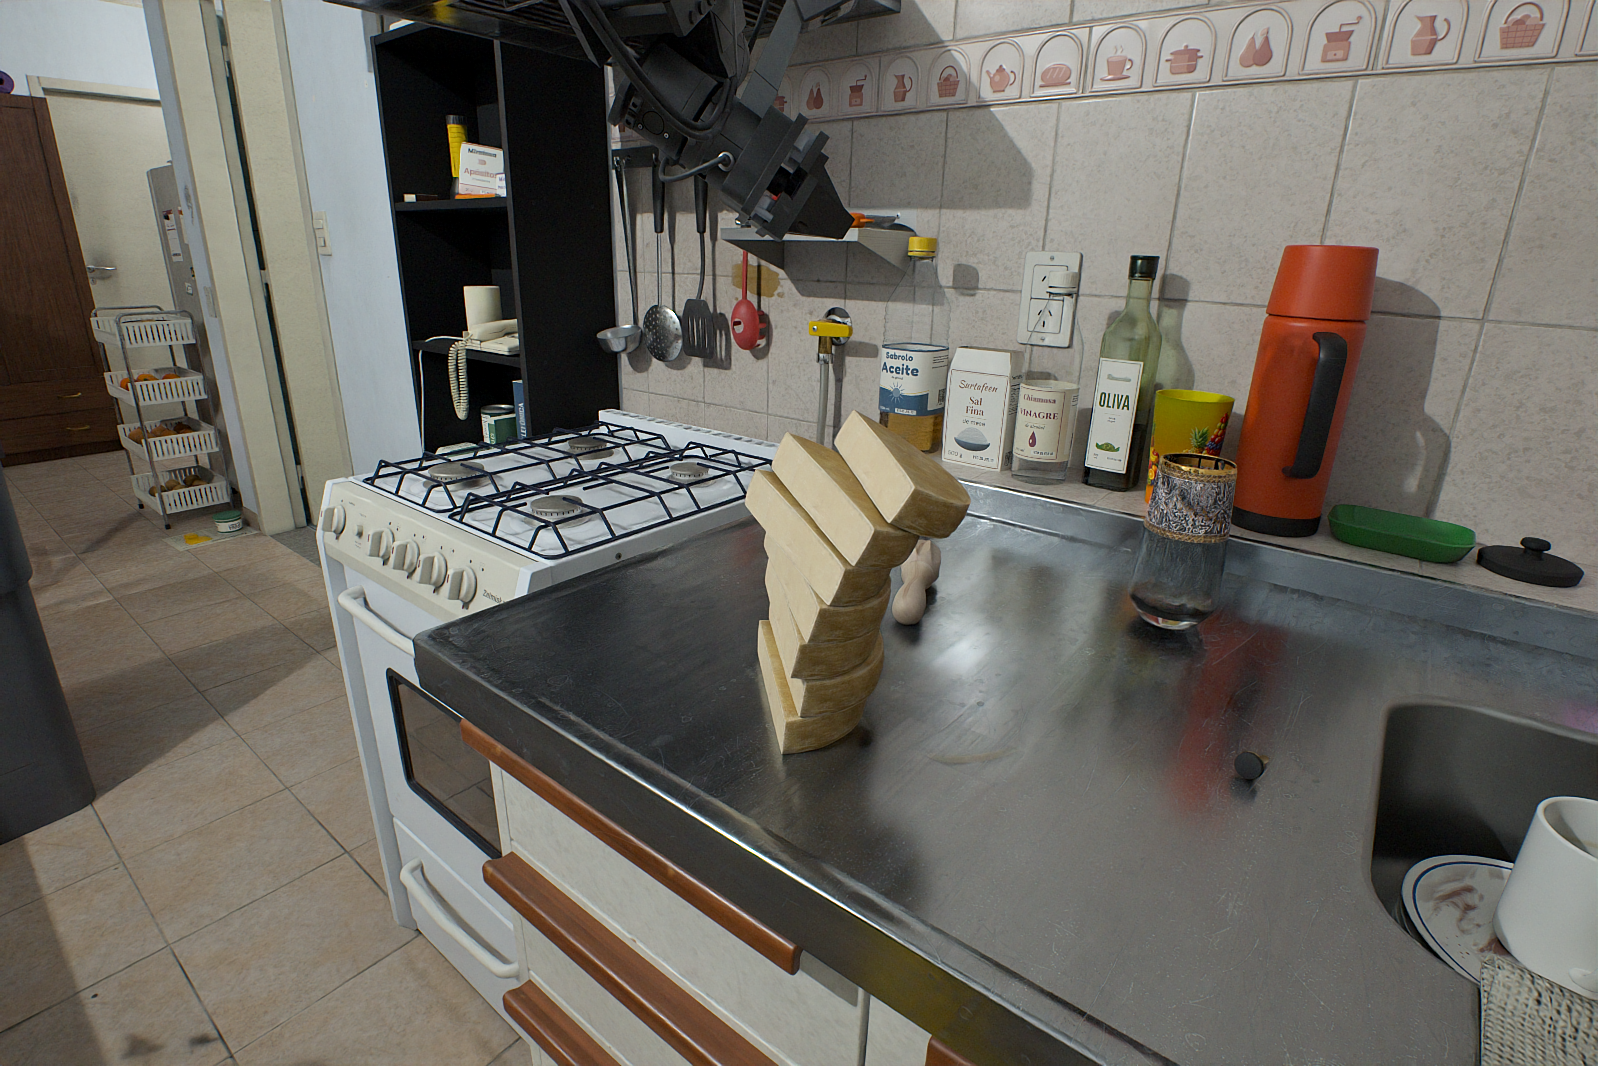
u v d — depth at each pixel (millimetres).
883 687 577
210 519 3420
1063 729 530
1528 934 469
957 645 642
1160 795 466
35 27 4158
